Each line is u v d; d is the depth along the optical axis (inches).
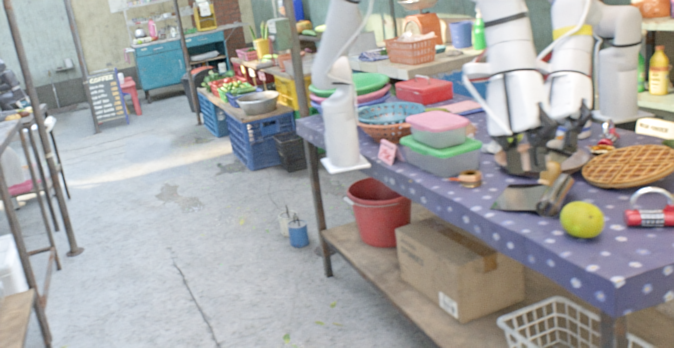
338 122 60.11
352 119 60.50
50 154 115.59
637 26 58.21
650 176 43.02
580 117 41.47
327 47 54.50
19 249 82.73
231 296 92.44
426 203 53.69
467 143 54.75
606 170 47.04
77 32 328.44
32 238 134.35
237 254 106.76
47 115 153.52
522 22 35.64
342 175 137.83
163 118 247.00
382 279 73.28
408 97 85.12
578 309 53.79
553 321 59.42
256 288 93.47
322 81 58.75
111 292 101.19
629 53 58.75
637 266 34.92
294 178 141.94
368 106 72.95
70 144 229.53
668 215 38.25
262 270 99.01
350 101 59.68
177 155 183.30
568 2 44.96
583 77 42.62
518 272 62.64
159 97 305.24
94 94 244.99
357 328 78.22
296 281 93.33
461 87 106.76
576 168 48.70
